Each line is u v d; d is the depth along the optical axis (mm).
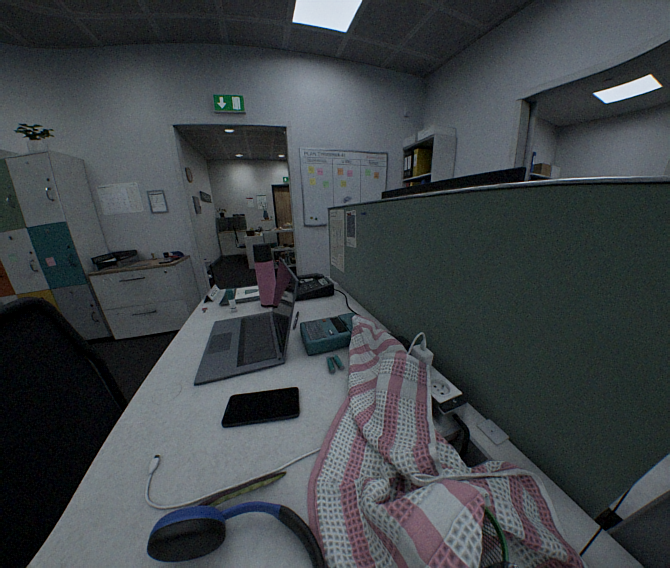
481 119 1853
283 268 631
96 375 496
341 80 2133
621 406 173
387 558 177
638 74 1654
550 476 244
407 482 256
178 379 467
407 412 333
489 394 339
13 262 1395
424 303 480
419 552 140
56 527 192
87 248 1697
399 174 2710
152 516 224
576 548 168
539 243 244
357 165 2494
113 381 527
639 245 153
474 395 370
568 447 224
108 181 1800
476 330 354
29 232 1384
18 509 253
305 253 2678
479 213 319
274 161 6063
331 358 515
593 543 168
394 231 556
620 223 165
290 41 1773
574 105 2510
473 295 352
